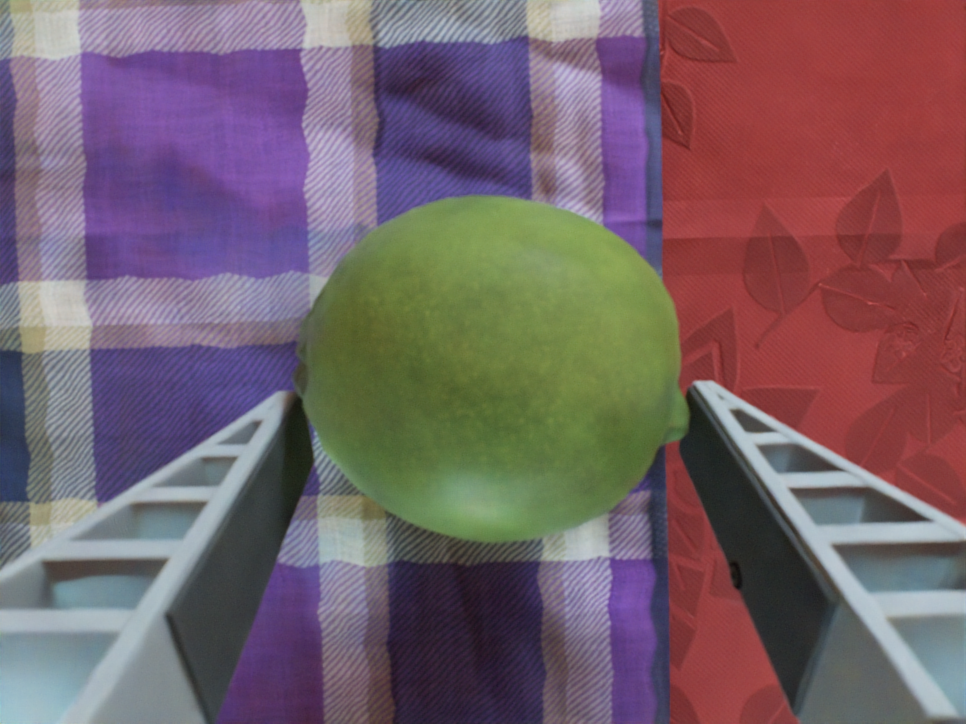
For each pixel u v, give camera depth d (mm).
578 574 146
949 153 144
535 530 98
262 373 146
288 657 147
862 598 65
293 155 144
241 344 146
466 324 85
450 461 87
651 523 146
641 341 92
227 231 144
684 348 145
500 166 144
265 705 148
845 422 145
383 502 100
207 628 76
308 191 144
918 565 76
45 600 76
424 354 85
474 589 147
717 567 147
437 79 144
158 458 146
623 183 144
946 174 144
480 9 143
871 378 145
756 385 145
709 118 144
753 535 87
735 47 144
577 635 147
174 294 145
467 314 85
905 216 144
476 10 143
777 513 81
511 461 86
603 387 88
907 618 64
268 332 146
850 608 65
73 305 146
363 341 90
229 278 145
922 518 78
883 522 83
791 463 96
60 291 146
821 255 145
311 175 144
